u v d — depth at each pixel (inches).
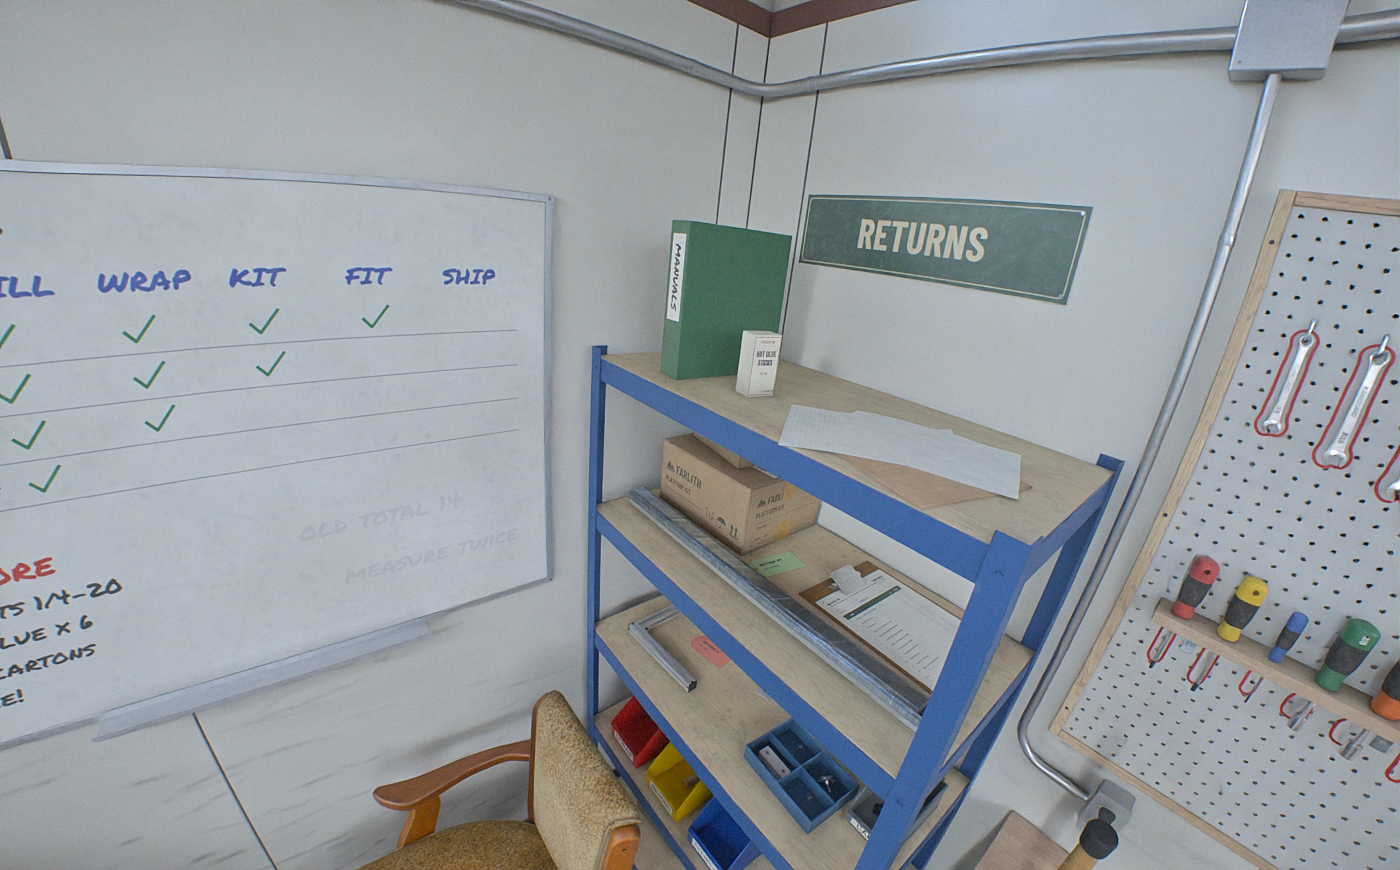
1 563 23.56
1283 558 23.38
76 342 23.34
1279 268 21.93
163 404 27.08
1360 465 20.50
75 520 25.54
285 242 28.64
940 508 22.58
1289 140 21.11
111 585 27.67
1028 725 36.72
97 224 22.37
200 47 22.81
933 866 45.15
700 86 43.17
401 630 42.05
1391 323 18.92
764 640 34.33
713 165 46.99
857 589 40.56
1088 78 27.56
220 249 26.57
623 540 44.72
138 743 31.33
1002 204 32.96
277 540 33.85
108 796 30.74
